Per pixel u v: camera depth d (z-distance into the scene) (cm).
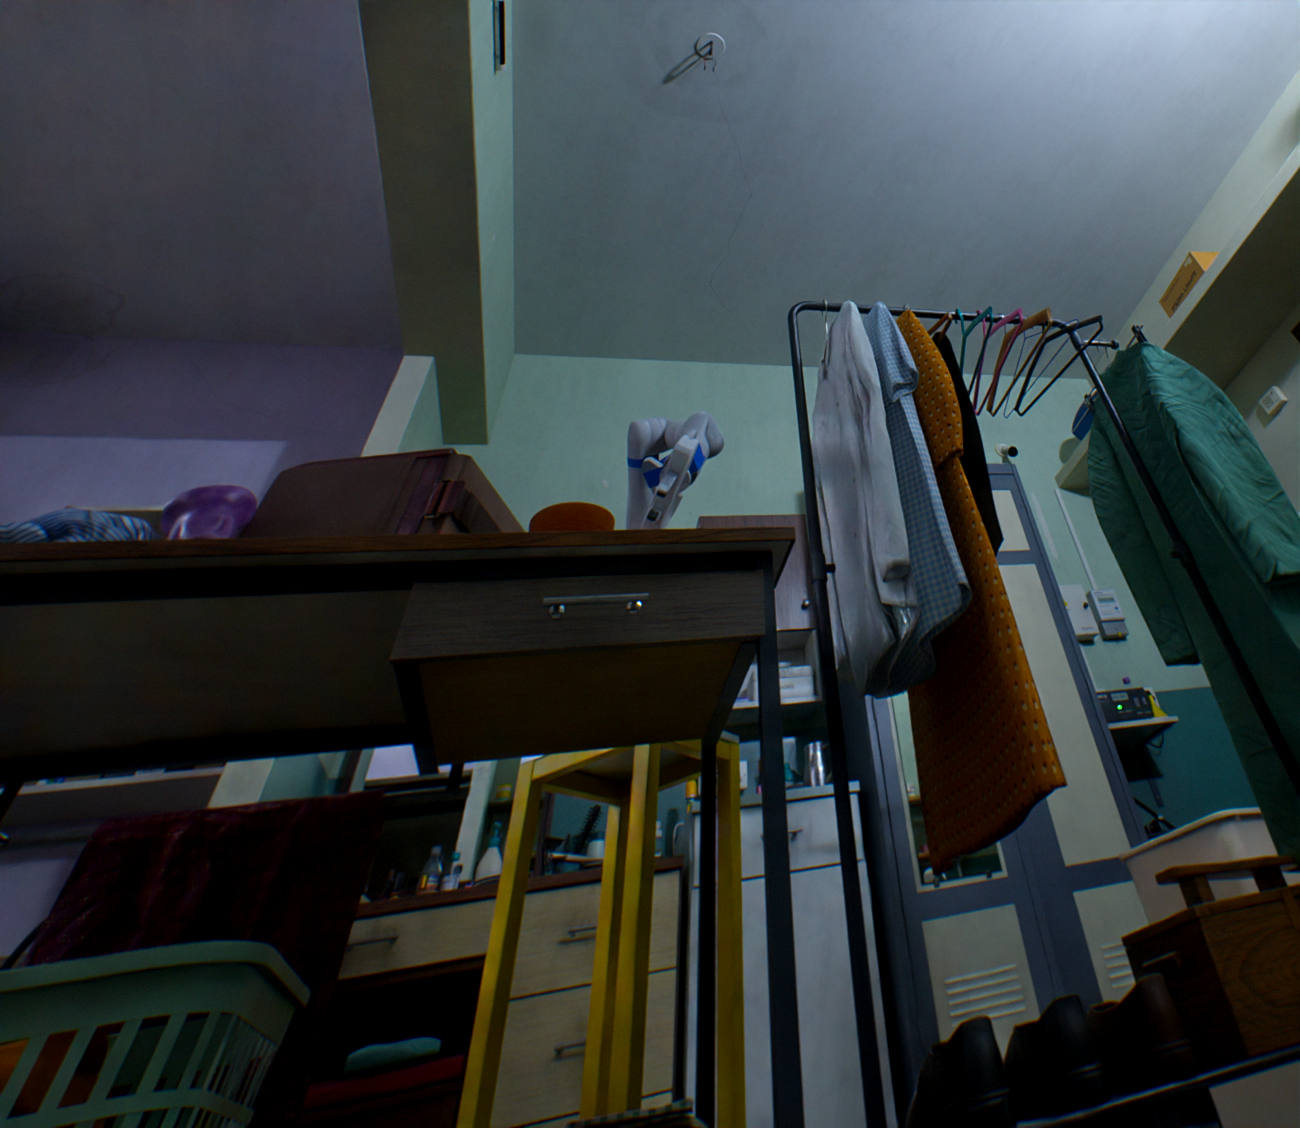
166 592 84.8
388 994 190.1
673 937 200.1
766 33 297.2
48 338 326.6
